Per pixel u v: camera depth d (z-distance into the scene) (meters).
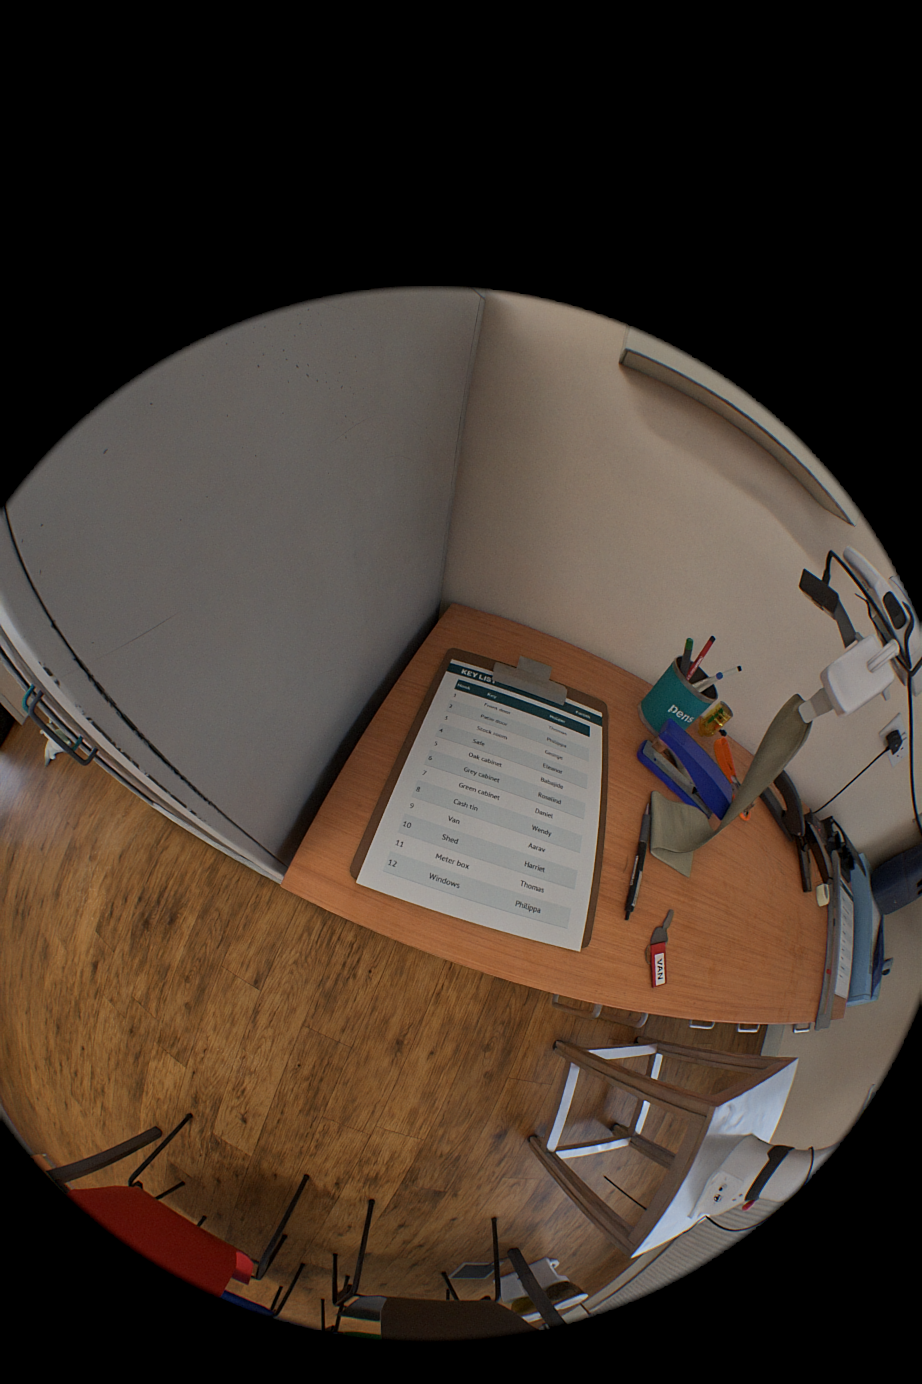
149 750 0.111
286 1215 0.339
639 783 0.338
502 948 0.256
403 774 0.310
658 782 0.342
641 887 0.286
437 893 0.267
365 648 0.292
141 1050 0.636
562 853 0.291
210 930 0.874
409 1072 0.768
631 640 0.396
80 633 0.053
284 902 0.944
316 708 0.255
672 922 0.272
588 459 0.188
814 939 0.262
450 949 0.253
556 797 0.315
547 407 0.138
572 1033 0.838
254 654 0.156
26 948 0.608
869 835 0.269
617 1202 0.465
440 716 0.343
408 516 0.228
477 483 0.273
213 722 0.148
